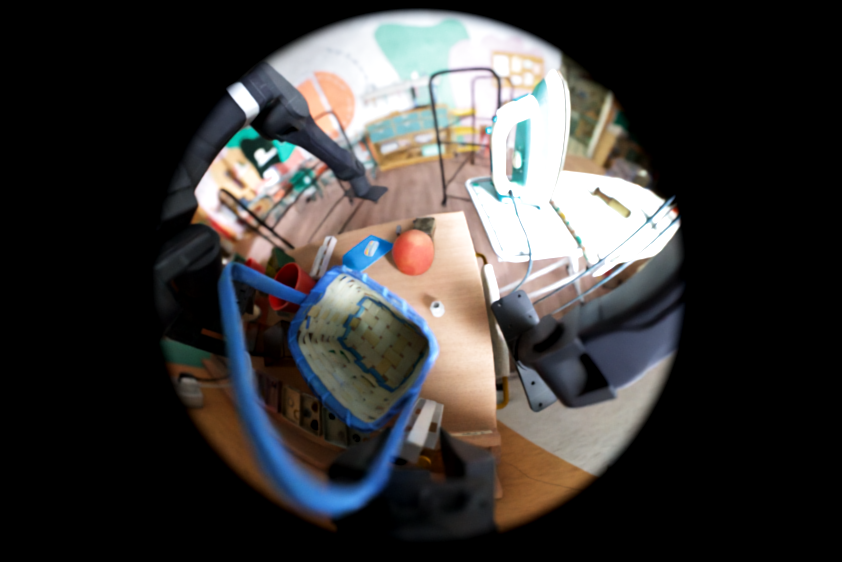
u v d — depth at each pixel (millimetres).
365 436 181
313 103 1304
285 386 229
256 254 2388
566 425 175
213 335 287
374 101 1464
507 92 1242
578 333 75
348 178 406
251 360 291
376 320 270
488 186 377
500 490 80
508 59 756
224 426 98
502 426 270
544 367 93
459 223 340
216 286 82
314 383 141
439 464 124
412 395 119
